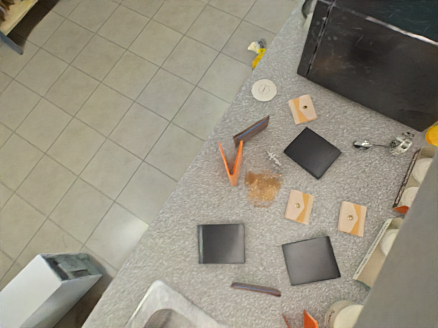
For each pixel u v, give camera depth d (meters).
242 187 0.735
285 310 0.646
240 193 0.731
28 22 2.164
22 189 1.780
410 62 0.558
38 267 1.264
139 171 1.737
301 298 0.650
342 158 0.730
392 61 0.579
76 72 1.990
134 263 0.708
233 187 0.737
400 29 0.514
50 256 1.341
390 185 0.700
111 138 1.819
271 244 0.689
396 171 0.708
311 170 0.709
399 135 0.711
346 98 0.775
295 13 0.869
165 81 1.899
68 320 1.537
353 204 0.694
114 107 1.881
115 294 0.692
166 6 2.076
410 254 0.118
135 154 1.772
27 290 1.241
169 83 1.891
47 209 1.727
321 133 0.754
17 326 1.203
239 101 0.804
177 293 0.675
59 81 1.983
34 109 1.938
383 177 0.707
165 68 1.927
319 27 0.609
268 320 0.644
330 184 0.715
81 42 2.060
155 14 2.066
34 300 1.226
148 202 1.677
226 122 0.790
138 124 1.828
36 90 1.981
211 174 0.753
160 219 0.732
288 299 0.652
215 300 0.666
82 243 1.647
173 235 0.718
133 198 1.693
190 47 1.955
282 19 1.946
